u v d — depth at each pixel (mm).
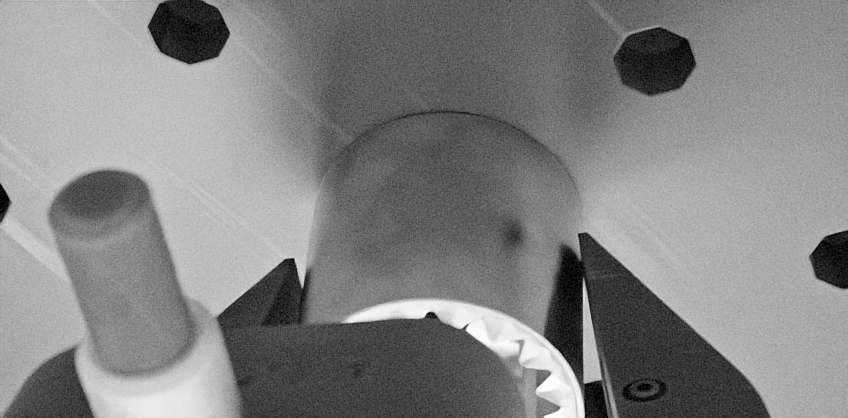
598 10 336
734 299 369
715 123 347
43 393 186
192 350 166
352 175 345
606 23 337
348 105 349
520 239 328
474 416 178
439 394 178
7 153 359
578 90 345
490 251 323
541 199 340
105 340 163
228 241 367
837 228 359
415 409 174
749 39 337
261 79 347
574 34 339
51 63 347
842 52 338
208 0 339
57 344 383
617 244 363
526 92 346
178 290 163
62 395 185
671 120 347
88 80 349
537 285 323
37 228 368
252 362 186
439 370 182
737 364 378
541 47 340
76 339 382
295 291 347
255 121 352
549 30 338
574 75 343
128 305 160
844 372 377
